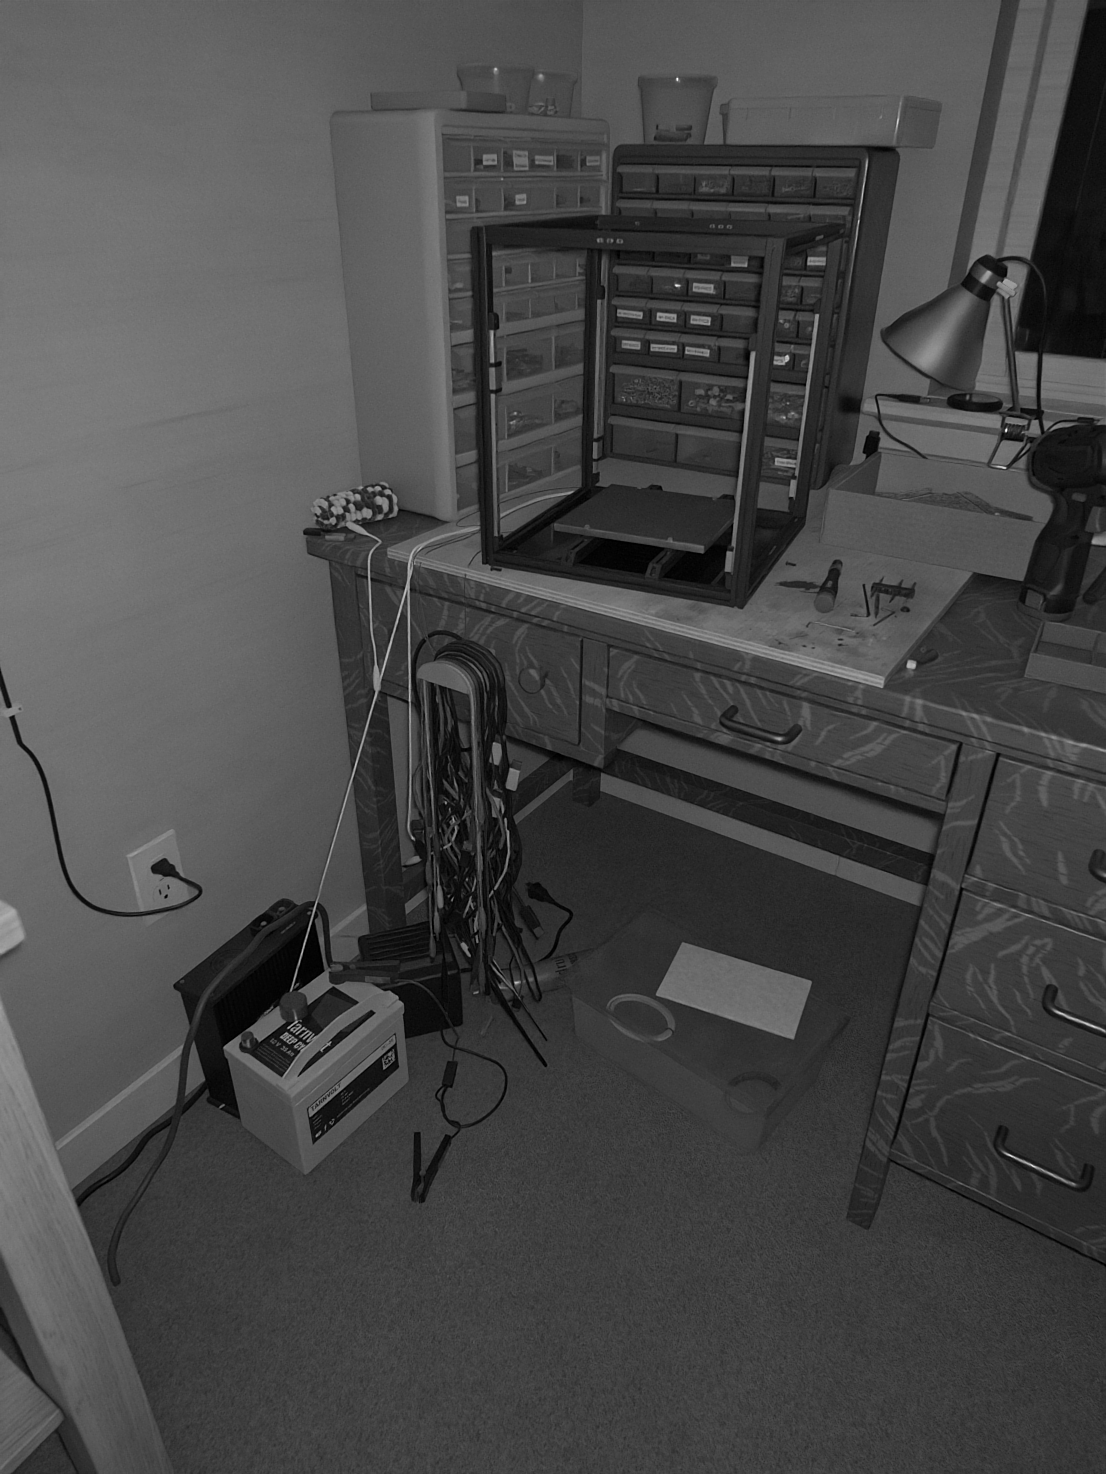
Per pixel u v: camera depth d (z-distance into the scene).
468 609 1.191
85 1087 1.277
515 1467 1.025
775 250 0.885
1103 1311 1.172
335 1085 1.304
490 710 1.195
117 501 1.082
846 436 1.471
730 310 1.376
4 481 0.974
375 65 1.205
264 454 1.231
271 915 1.402
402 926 1.603
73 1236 0.797
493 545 1.141
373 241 1.203
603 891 1.833
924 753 0.943
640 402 1.514
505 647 1.184
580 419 1.496
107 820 1.189
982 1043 1.042
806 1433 1.056
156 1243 1.231
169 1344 1.127
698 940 1.721
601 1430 1.056
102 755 1.157
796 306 1.338
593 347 1.288
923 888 1.784
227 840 1.364
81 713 1.118
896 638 0.990
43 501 1.013
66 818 1.141
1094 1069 0.985
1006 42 1.287
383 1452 1.035
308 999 1.377
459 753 1.270
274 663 1.344
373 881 1.539
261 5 1.059
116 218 0.993
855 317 1.350
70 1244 0.796
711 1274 1.205
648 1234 1.249
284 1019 1.343
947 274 1.374
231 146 1.076
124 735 1.175
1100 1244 1.065
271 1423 1.058
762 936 1.732
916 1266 1.217
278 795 1.424
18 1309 0.793
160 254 1.043
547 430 1.435
